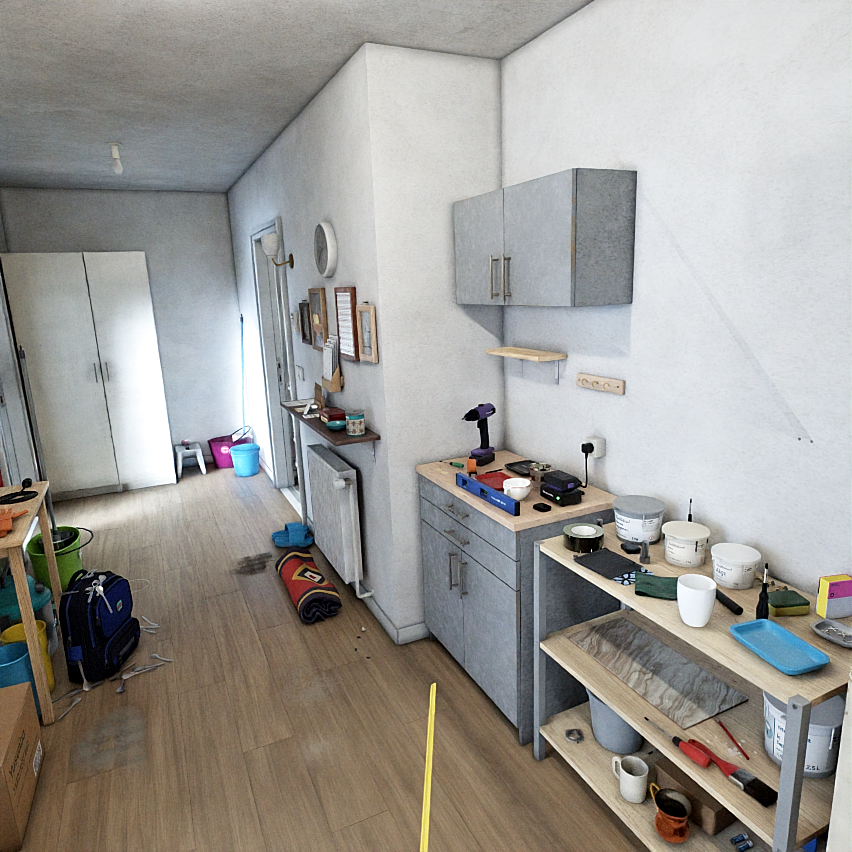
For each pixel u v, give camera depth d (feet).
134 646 9.534
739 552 5.438
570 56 7.119
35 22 6.653
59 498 16.730
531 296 6.989
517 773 6.871
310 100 9.809
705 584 4.907
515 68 8.089
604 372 7.296
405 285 8.382
